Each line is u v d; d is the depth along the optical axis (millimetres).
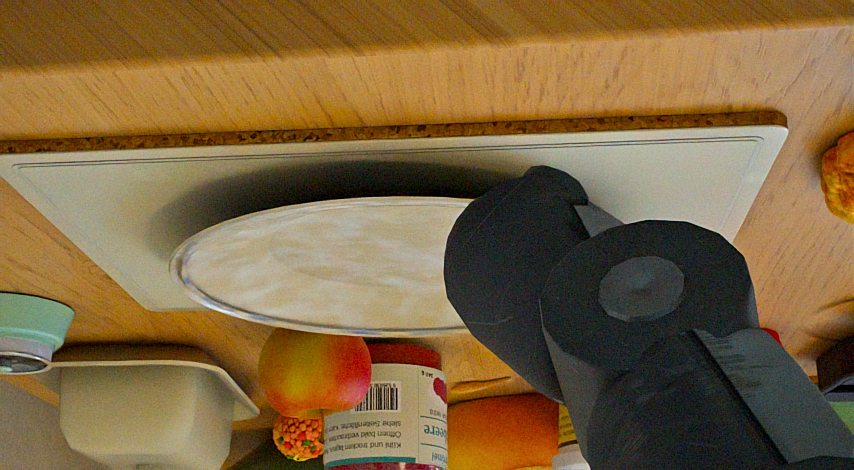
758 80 406
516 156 449
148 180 468
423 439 714
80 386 738
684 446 98
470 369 814
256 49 389
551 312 114
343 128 439
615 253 117
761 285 633
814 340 746
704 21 375
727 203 498
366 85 407
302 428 910
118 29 397
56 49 397
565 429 787
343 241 526
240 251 523
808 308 676
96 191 479
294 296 585
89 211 500
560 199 128
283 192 482
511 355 124
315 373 644
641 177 470
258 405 924
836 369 749
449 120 434
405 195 457
